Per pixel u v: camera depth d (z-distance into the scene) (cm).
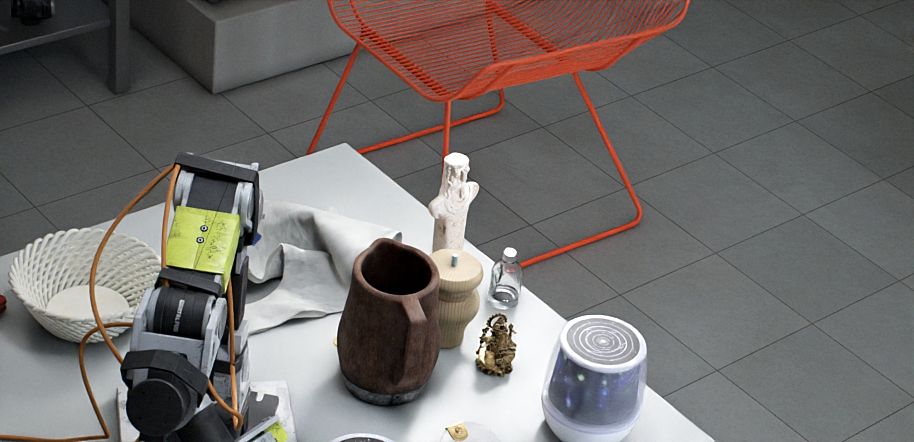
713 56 501.3
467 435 231.9
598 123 414.4
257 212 205.7
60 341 239.2
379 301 228.5
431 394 241.2
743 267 424.6
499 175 440.6
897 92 499.7
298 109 451.3
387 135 447.7
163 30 459.3
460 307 244.0
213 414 193.7
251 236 207.0
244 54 450.8
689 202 442.8
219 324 191.8
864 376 398.6
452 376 244.6
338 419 234.8
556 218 429.7
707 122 473.4
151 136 433.2
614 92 478.8
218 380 214.0
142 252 246.0
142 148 428.8
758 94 488.4
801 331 408.2
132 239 246.7
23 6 424.1
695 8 521.8
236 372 213.7
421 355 229.3
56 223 401.6
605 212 434.5
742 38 511.7
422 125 453.4
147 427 185.3
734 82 491.7
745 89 489.5
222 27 441.5
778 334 406.2
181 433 192.1
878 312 418.0
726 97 484.8
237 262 209.2
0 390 230.3
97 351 238.7
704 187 449.0
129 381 191.2
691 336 401.2
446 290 241.5
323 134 444.1
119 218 200.1
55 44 459.4
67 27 430.0
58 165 418.8
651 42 502.6
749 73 496.6
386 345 231.8
